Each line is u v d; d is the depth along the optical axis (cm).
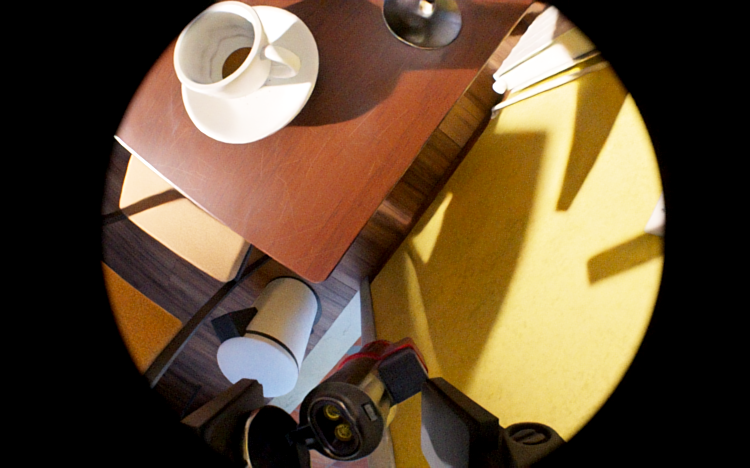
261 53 10.6
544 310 26.3
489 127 81.0
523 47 58.3
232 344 56.1
